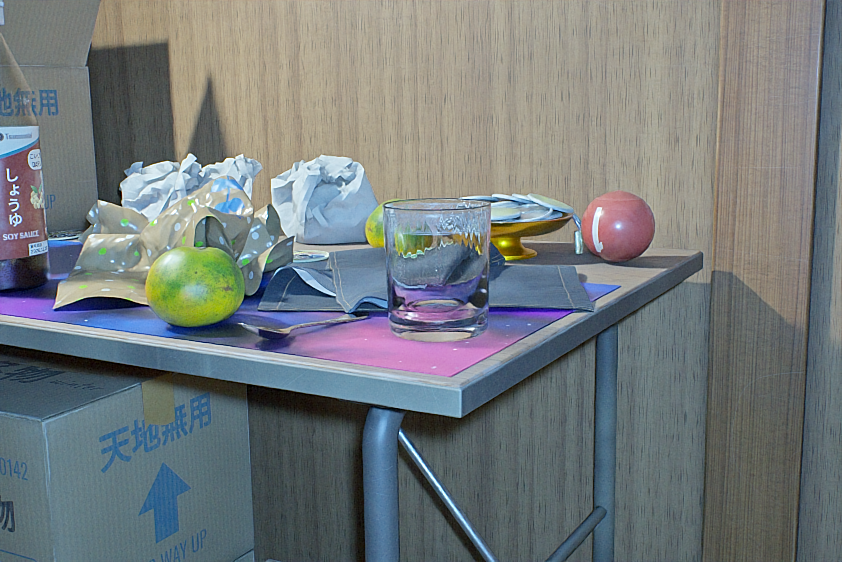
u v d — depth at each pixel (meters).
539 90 1.293
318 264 1.124
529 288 0.940
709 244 1.216
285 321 0.837
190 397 1.293
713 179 1.200
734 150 1.167
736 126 1.161
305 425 1.583
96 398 1.151
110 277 0.975
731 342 1.205
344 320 0.826
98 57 1.678
